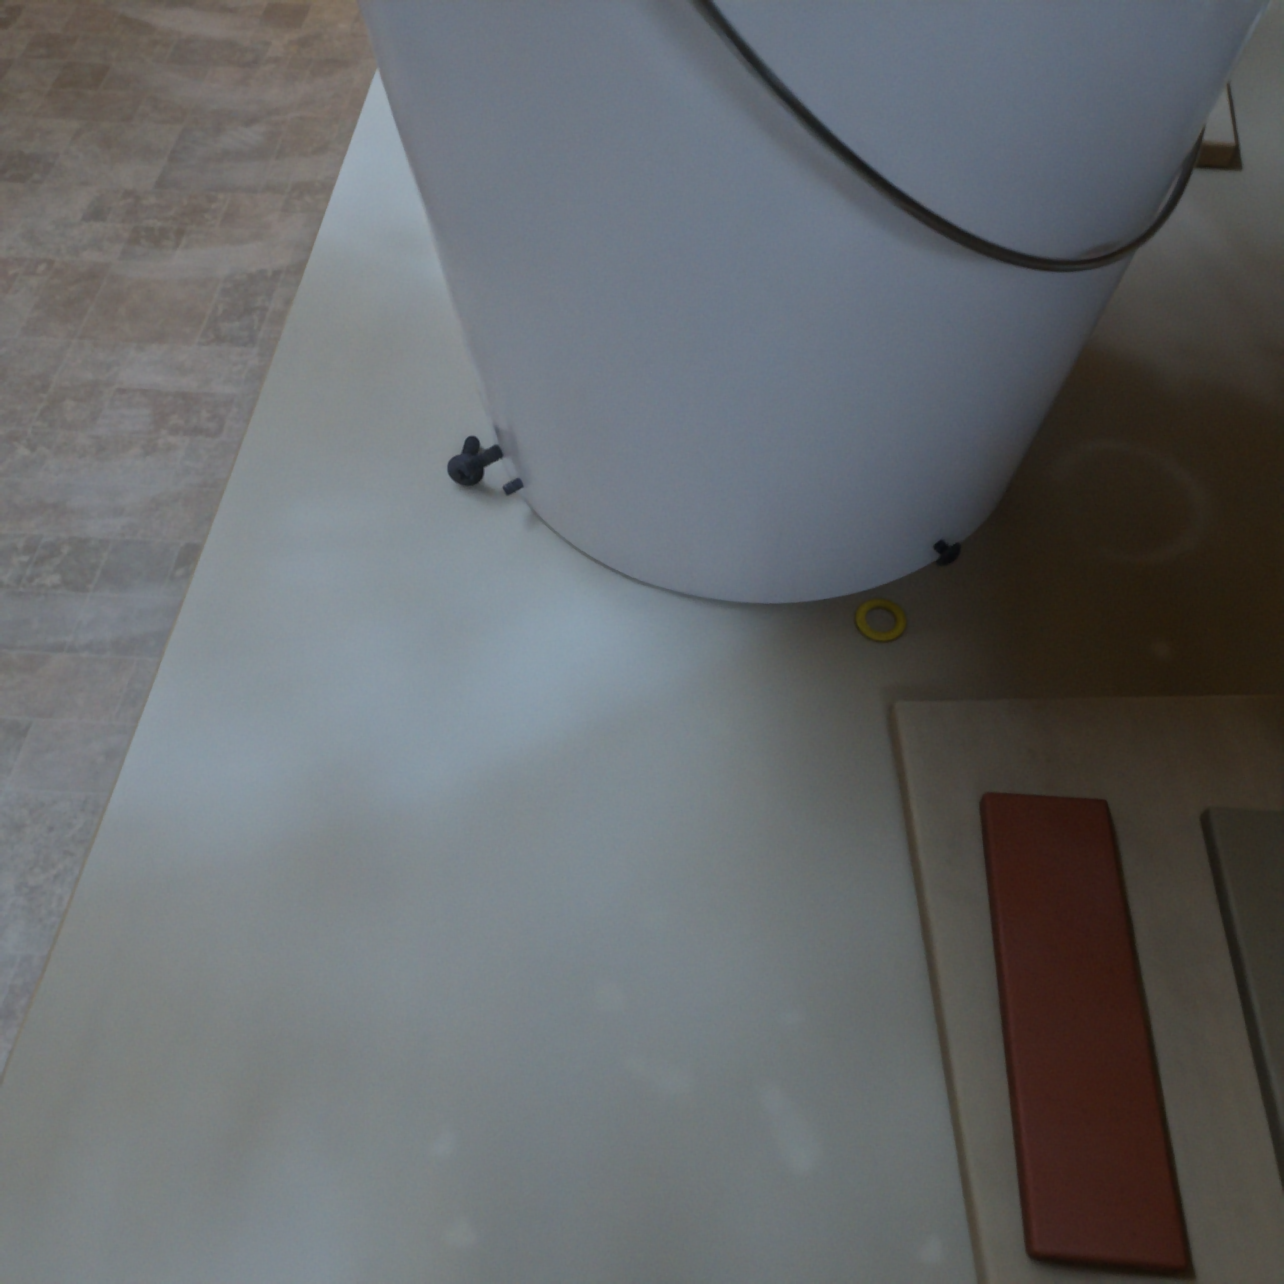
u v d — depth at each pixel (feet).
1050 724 1.156
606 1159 0.973
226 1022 1.042
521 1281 0.924
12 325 5.428
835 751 1.186
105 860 1.130
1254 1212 0.912
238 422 5.063
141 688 4.301
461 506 1.378
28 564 4.635
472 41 0.782
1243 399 1.457
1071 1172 0.904
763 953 1.068
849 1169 0.966
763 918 1.087
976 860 1.076
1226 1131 0.944
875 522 1.162
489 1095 1.002
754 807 1.151
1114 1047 0.956
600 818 1.147
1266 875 1.038
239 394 5.160
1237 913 1.019
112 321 5.438
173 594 4.542
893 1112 0.990
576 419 1.093
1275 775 1.122
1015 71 0.719
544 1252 0.935
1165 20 0.734
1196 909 1.048
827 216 0.801
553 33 0.733
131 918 1.098
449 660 1.255
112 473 4.903
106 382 5.211
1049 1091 0.937
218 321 5.432
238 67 6.627
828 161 0.761
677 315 0.907
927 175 0.776
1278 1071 0.945
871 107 0.726
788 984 1.052
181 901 1.106
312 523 1.366
